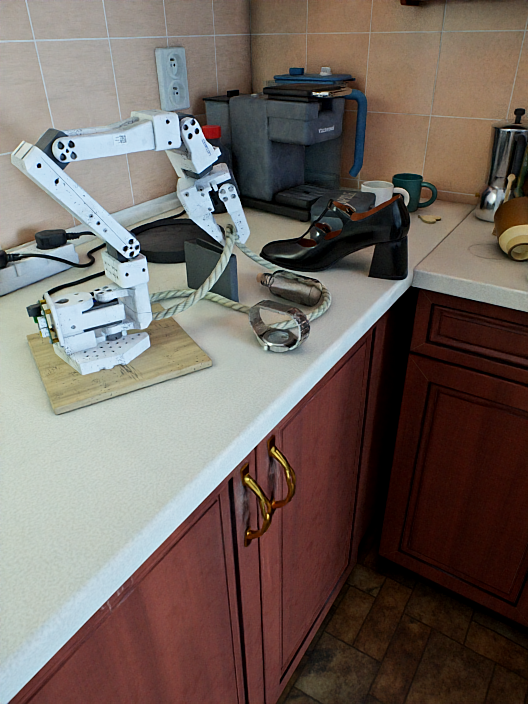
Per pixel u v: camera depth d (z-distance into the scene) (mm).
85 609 372
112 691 495
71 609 360
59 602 359
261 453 614
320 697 1082
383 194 1014
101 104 950
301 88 952
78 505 433
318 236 815
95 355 588
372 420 995
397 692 1088
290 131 981
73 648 432
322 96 926
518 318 809
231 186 604
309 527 870
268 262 804
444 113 1090
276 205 1081
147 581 493
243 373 595
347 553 1151
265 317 710
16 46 795
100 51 918
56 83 866
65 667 425
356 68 1145
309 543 895
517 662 1135
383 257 795
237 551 638
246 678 800
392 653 1156
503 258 877
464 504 1044
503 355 856
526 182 1066
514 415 896
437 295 865
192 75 1120
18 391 572
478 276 815
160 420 526
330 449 848
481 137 1073
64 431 514
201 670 658
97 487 450
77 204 509
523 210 848
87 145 492
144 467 469
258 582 724
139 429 514
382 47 1098
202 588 596
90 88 922
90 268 868
